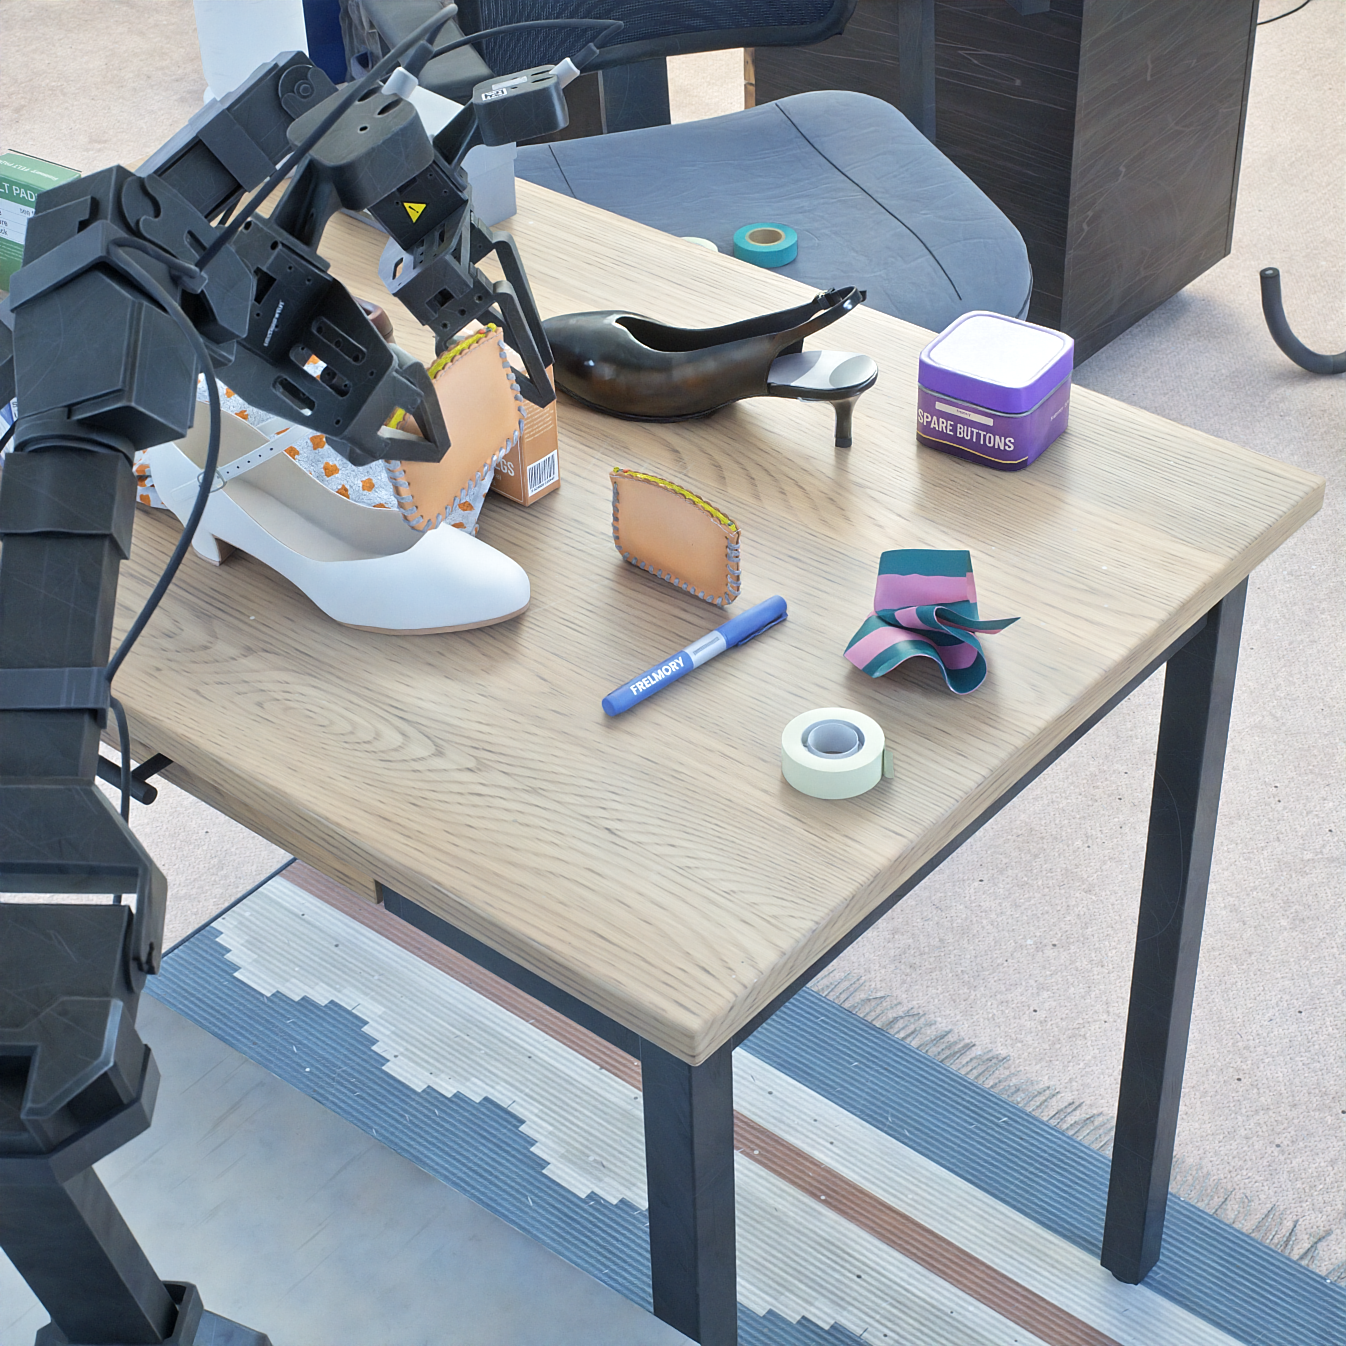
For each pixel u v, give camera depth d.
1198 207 3.148
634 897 1.314
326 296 1.100
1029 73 2.835
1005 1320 2.017
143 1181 1.409
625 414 1.677
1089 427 1.660
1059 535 1.563
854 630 1.492
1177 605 1.503
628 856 1.339
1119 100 2.890
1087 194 2.915
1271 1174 2.135
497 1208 2.121
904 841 1.343
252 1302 1.341
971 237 2.448
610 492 1.614
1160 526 1.568
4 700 0.950
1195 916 1.810
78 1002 0.893
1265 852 2.454
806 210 2.526
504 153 1.877
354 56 3.701
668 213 2.538
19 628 0.962
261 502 1.553
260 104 1.355
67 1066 0.880
